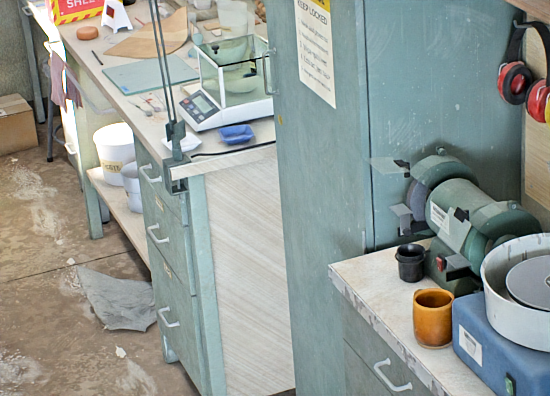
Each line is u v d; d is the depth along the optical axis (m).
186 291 3.670
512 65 2.844
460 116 2.950
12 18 5.913
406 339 2.630
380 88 2.846
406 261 2.801
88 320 4.503
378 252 2.955
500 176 3.057
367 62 2.810
